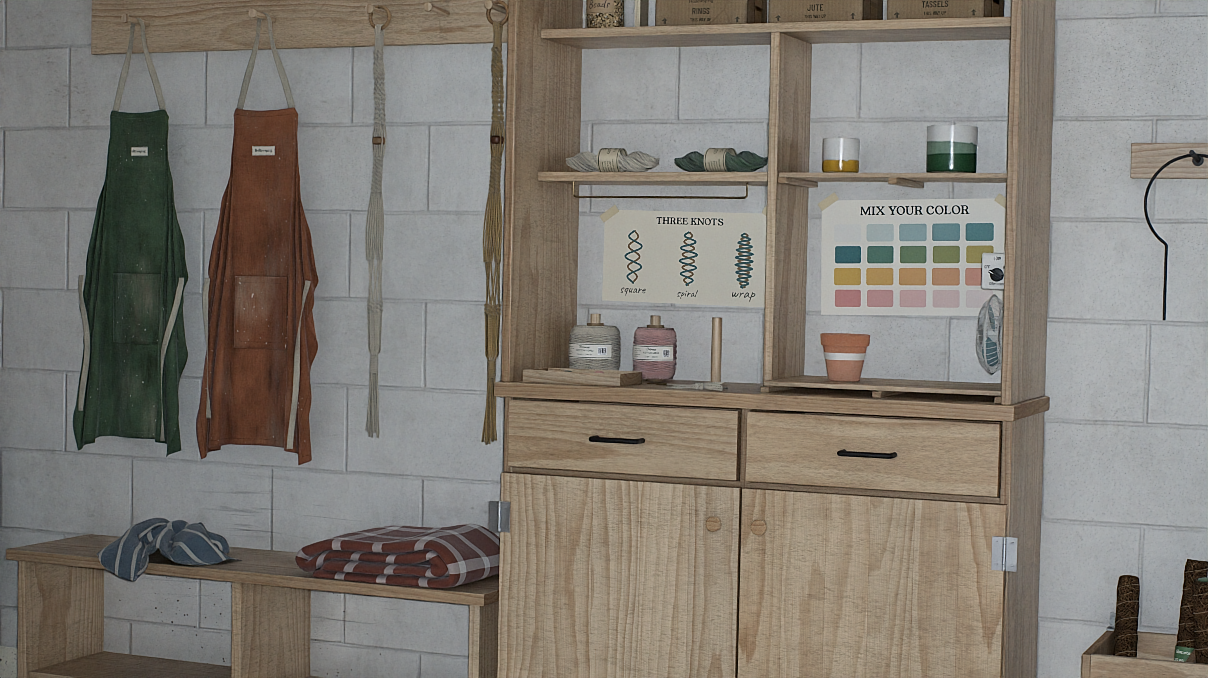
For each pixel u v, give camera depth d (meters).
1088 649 3.794
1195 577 3.910
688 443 4.020
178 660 4.915
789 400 3.920
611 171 4.282
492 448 4.571
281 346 4.717
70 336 5.022
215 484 4.866
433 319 4.621
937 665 3.835
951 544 3.818
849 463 3.891
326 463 4.743
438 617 4.638
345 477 4.723
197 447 4.883
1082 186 4.038
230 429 4.784
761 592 3.970
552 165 4.332
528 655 4.173
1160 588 4.001
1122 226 4.010
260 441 4.767
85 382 4.895
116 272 4.912
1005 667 3.812
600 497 4.099
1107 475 4.035
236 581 4.471
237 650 4.500
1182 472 3.978
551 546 4.145
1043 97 3.959
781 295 4.115
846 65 4.222
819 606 3.924
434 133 4.606
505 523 4.183
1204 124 3.942
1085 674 3.746
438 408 4.622
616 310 4.442
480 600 4.235
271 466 4.802
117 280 4.903
